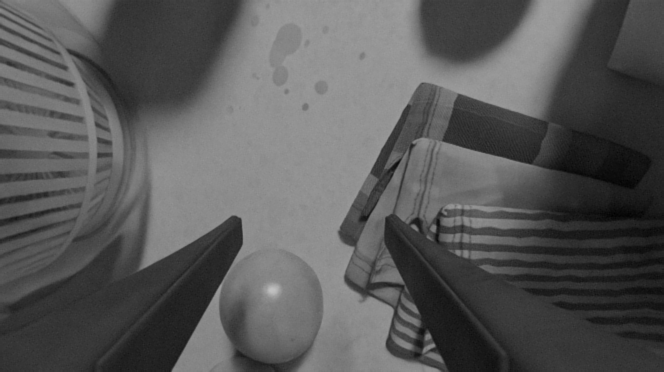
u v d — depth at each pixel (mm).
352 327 221
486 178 174
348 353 223
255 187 230
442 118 183
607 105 176
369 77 205
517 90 186
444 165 176
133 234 259
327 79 212
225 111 231
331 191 217
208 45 230
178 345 64
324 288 224
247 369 222
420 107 187
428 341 190
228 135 232
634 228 160
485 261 173
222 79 229
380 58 203
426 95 186
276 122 222
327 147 215
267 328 165
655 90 170
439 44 194
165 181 248
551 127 172
